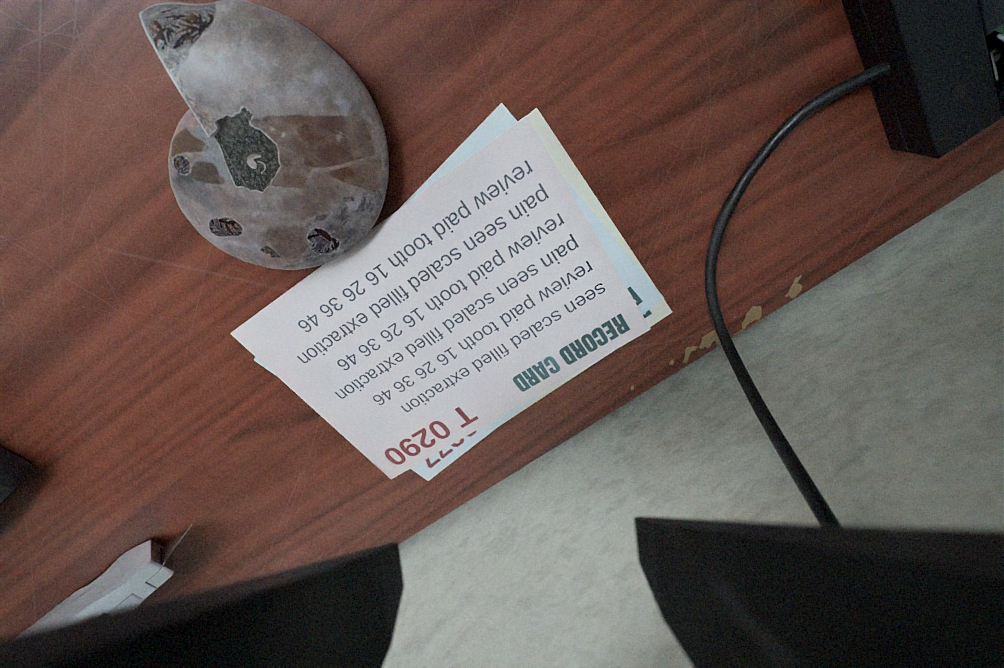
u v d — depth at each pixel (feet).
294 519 0.899
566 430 0.838
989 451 0.510
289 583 0.215
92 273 0.655
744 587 0.212
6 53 0.533
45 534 0.878
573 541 0.762
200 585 0.970
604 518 0.755
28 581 0.934
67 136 0.575
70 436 0.779
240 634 0.183
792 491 0.607
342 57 0.554
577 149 0.618
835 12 0.564
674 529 0.271
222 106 0.508
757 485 0.639
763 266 0.713
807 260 0.713
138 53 0.540
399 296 0.682
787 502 0.601
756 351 0.790
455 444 0.824
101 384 0.738
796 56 0.583
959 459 0.521
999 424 0.520
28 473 0.782
